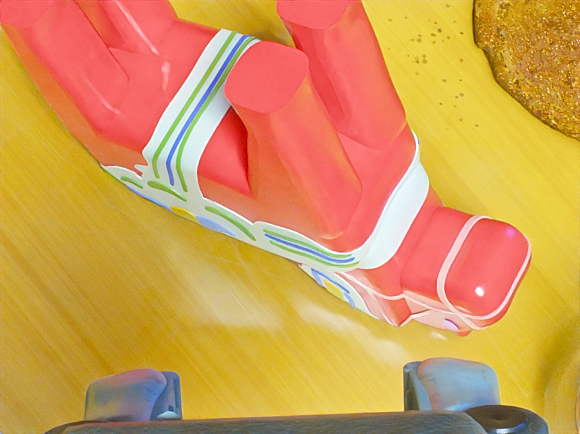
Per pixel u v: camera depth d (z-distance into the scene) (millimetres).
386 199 341
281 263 385
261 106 286
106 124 348
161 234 381
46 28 318
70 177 381
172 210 372
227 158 332
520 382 389
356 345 383
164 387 194
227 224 360
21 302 369
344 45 301
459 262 347
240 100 288
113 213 380
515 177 406
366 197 332
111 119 347
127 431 94
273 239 350
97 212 380
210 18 402
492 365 389
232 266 382
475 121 408
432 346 387
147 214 382
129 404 187
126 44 353
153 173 354
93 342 370
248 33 403
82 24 328
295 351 379
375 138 330
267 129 291
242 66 292
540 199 405
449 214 357
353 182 326
